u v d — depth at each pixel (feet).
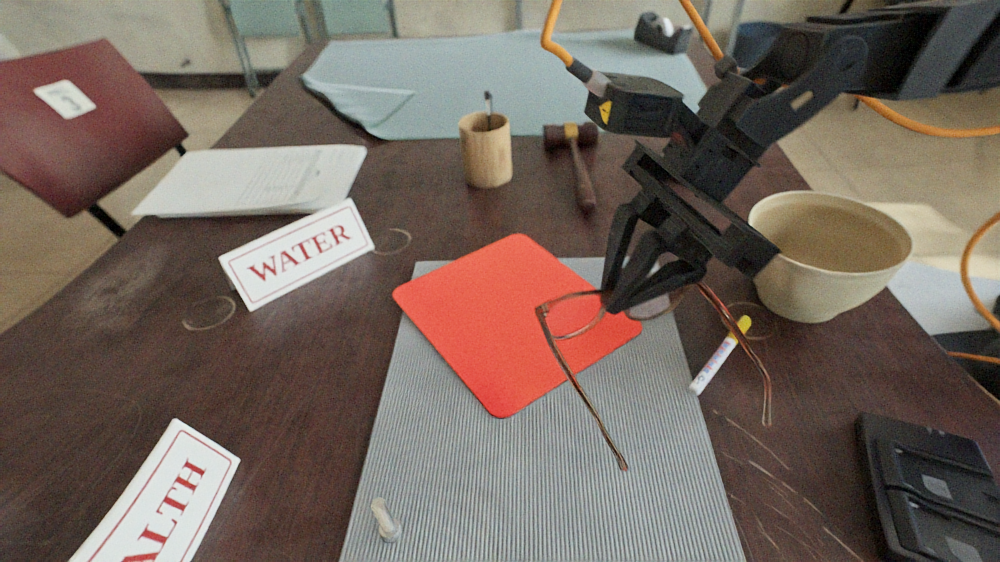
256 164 3.192
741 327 2.038
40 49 10.813
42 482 1.770
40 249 6.966
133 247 2.702
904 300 2.579
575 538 1.512
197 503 1.591
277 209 2.853
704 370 1.891
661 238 1.183
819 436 1.731
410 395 1.913
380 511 1.420
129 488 1.452
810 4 9.757
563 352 2.016
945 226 6.466
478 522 1.559
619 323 2.115
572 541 1.507
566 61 0.977
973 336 2.365
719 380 1.914
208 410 1.923
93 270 2.572
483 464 1.696
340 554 1.522
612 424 1.784
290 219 2.832
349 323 2.221
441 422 1.821
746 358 1.984
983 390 1.853
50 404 1.992
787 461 1.671
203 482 1.624
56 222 7.426
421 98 3.970
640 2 9.741
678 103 1.012
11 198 7.876
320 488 1.676
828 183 7.312
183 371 2.068
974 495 1.543
